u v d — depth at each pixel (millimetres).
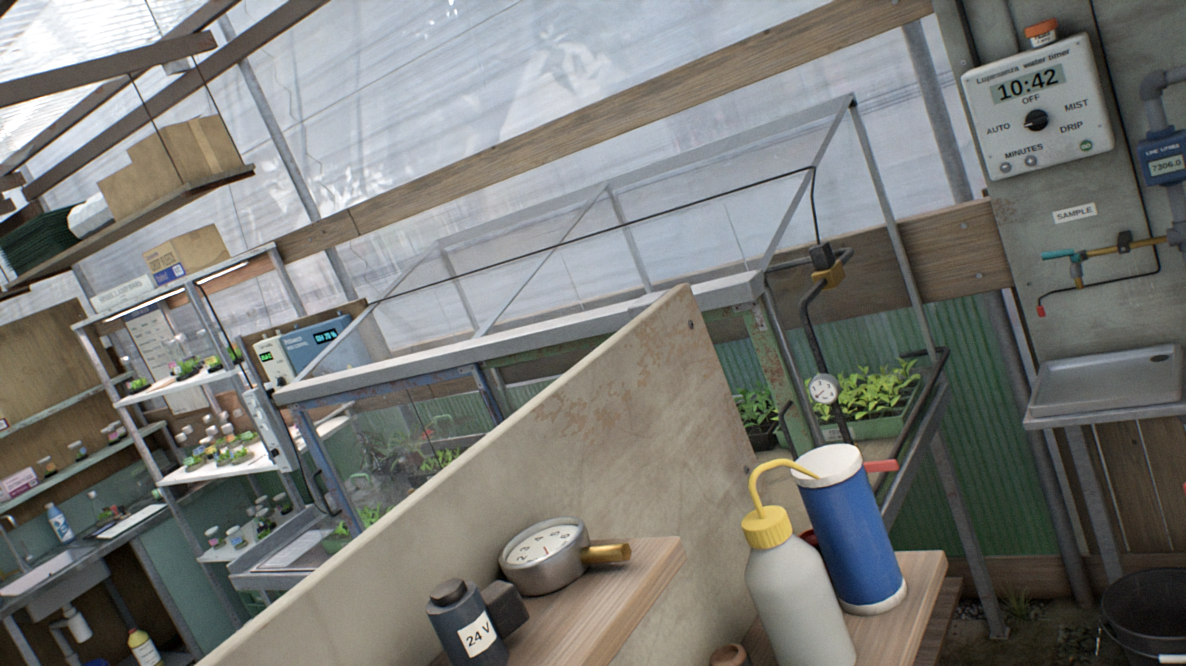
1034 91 1989
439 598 564
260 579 3152
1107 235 2100
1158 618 2306
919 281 2433
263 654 530
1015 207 2181
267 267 3913
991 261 2314
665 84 2595
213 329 3506
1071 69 1937
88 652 4620
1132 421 2385
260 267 3939
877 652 837
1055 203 2131
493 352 2102
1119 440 2422
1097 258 2130
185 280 3451
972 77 2044
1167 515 2432
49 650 4485
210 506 4580
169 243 3551
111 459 4876
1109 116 1993
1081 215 2112
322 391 2517
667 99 2610
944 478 2527
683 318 959
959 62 2120
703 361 976
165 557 4360
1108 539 2404
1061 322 2230
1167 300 2088
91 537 4394
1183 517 2412
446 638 566
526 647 591
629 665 789
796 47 2359
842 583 897
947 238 2349
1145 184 2019
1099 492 2368
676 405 919
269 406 3508
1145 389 1979
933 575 915
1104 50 1950
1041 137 2019
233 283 4092
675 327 944
